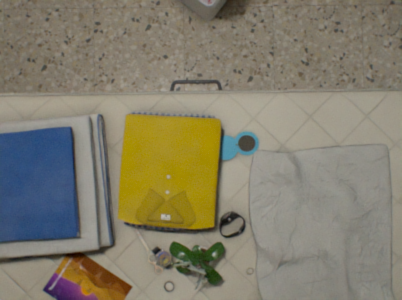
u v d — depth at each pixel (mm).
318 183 1099
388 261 1097
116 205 1098
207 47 1697
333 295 1069
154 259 1094
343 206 1071
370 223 1096
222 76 1693
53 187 954
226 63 1695
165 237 1096
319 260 1092
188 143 999
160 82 1690
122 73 1690
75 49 1692
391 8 1710
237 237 1098
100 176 1036
